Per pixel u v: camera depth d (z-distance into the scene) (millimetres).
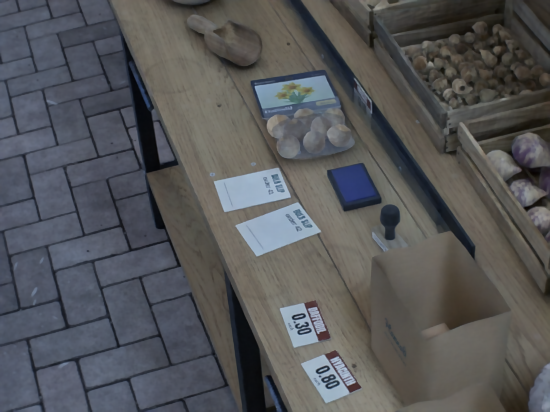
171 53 1997
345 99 1855
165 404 2450
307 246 1587
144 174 2777
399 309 1275
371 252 1570
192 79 1928
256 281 1540
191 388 2475
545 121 1743
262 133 1800
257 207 1659
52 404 2458
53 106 3350
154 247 2838
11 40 3664
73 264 2809
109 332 2622
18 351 2587
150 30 2063
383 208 1527
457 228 1539
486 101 1796
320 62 1944
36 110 3340
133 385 2490
